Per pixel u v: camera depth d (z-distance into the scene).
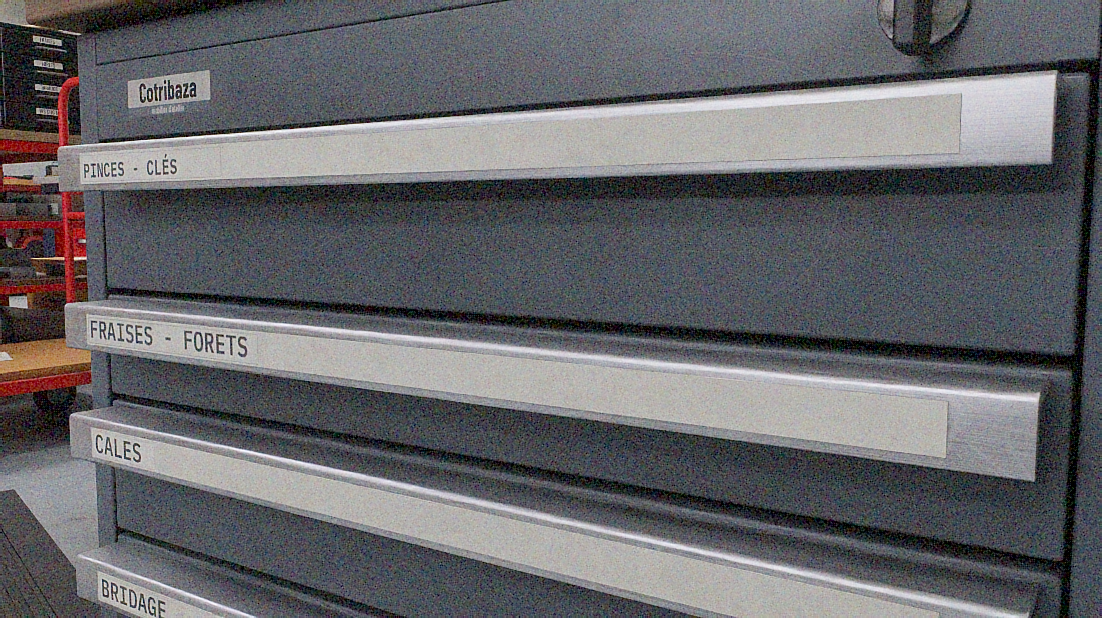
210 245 0.510
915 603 0.287
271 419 0.493
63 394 2.851
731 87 0.339
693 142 0.315
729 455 0.350
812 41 0.321
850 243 0.319
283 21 0.465
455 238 0.415
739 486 0.348
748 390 0.311
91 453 0.536
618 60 0.363
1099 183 0.277
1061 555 0.291
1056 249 0.285
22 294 7.460
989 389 0.272
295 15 0.460
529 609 0.407
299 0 0.457
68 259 2.880
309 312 0.471
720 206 0.344
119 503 0.578
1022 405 0.266
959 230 0.300
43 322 3.106
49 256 5.961
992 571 0.302
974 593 0.285
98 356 0.578
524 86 0.388
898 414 0.285
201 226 0.513
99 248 0.569
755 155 0.304
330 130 0.410
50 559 1.602
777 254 0.334
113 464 0.524
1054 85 0.256
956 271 0.301
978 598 0.281
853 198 0.317
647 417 0.333
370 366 0.407
